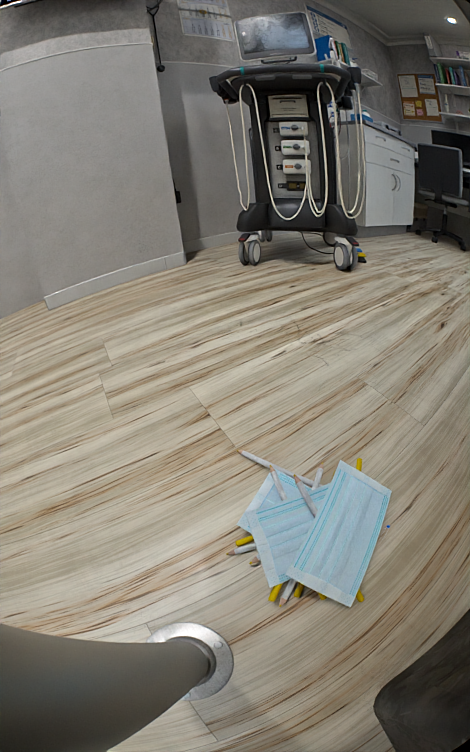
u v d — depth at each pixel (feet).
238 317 2.747
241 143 4.455
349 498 1.006
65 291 3.825
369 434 1.434
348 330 2.339
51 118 2.355
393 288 3.046
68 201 3.182
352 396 1.697
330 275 3.510
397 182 4.939
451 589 0.624
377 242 5.206
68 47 1.692
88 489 1.381
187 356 2.302
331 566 0.808
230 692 0.545
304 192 3.128
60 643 0.179
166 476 1.420
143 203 3.719
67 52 1.742
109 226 3.672
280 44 2.189
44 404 2.023
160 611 0.856
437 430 1.330
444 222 5.457
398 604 0.684
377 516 0.953
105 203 3.458
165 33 2.443
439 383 1.632
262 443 1.519
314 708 0.419
